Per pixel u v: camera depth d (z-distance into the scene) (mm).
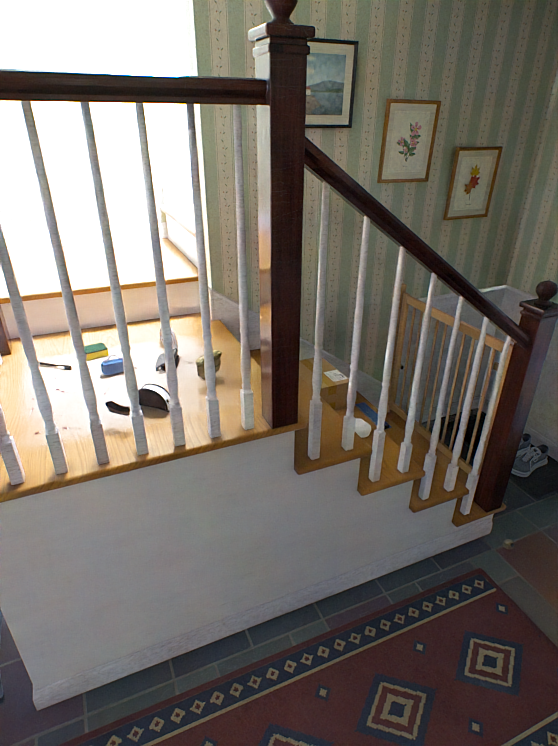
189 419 1526
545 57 2378
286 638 1877
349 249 2417
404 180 2342
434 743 1558
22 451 1374
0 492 1224
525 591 2071
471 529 2281
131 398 1279
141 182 2790
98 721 1615
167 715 1626
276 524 1730
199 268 1200
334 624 1930
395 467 1914
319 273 1348
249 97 1061
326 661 1791
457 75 2235
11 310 2029
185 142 2790
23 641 1502
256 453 1542
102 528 1431
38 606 1464
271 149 1105
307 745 1551
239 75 1872
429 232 2567
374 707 1652
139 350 1975
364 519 1926
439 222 2564
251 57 1861
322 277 1350
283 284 1272
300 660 1794
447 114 2302
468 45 2191
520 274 2865
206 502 1550
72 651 1605
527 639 1872
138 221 2878
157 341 2055
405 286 2588
